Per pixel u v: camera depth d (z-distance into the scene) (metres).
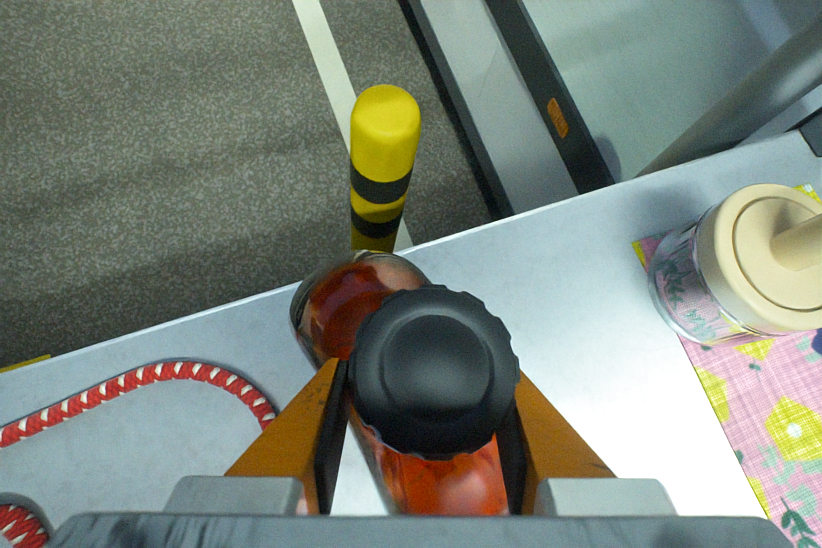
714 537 0.052
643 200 0.357
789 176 0.380
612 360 0.319
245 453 0.085
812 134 0.385
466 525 0.053
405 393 0.088
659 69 0.824
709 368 0.324
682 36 0.761
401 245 1.765
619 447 0.303
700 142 0.462
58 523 0.256
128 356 0.283
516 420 0.097
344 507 0.275
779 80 0.376
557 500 0.072
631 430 0.307
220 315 0.296
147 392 0.279
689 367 0.324
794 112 0.639
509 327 0.317
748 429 0.315
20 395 0.270
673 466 0.304
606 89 0.961
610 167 1.021
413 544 0.051
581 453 0.085
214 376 0.276
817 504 0.307
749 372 0.327
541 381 0.309
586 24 0.956
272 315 0.300
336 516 0.055
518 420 0.095
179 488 0.073
